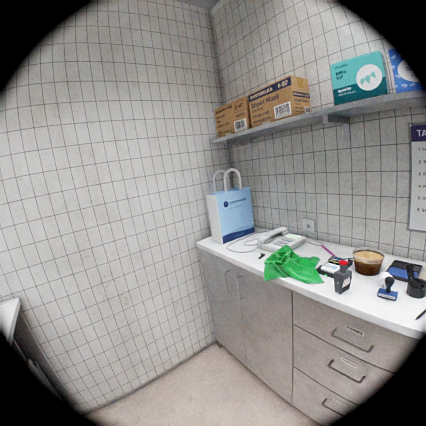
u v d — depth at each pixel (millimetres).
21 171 854
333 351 708
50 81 871
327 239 1075
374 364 578
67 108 934
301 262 866
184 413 1097
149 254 1254
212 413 1082
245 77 1234
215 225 1280
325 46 827
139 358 1270
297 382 906
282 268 846
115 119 1070
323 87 895
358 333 613
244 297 1095
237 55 1233
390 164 764
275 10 946
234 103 1132
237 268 1082
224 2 1179
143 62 1113
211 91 1388
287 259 854
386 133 747
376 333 564
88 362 1087
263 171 1315
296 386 917
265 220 1404
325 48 831
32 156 874
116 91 1054
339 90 726
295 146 1095
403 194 750
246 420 1013
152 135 1194
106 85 1021
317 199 1069
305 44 894
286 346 915
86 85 967
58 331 991
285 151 1152
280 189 1244
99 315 1112
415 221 729
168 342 1384
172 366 1420
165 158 1253
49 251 952
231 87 1348
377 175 815
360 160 856
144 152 1178
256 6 1021
